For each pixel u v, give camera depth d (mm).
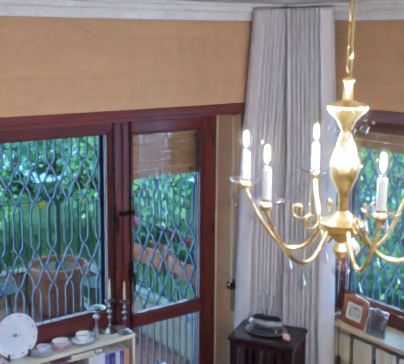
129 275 5045
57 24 4222
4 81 4091
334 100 4842
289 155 5138
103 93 4460
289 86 5034
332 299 5074
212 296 5545
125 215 4927
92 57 4381
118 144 4868
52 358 4613
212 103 4954
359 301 5056
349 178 1975
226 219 5350
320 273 5026
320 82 4795
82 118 4377
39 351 4604
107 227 4926
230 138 5220
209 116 5255
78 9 4254
